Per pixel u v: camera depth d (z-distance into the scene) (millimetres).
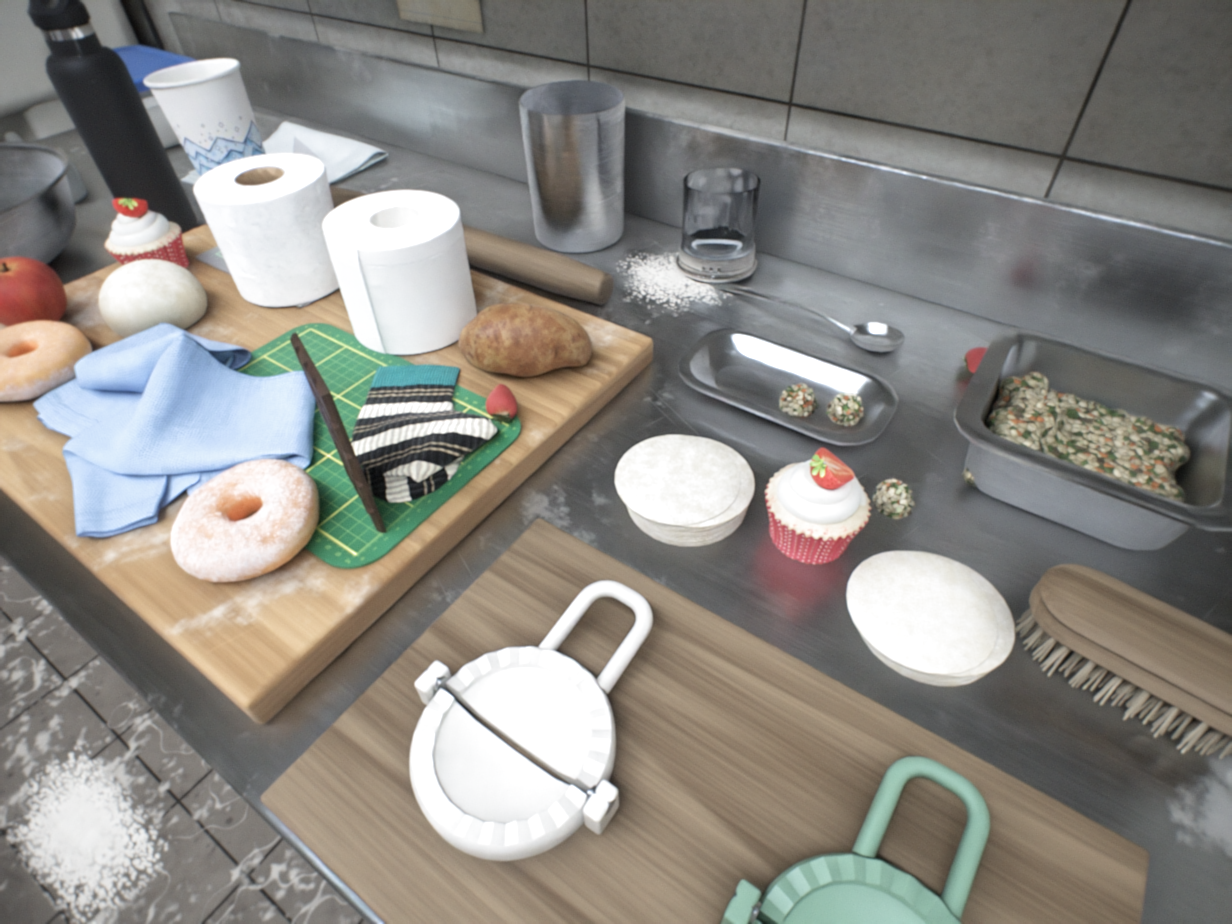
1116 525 457
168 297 615
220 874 1103
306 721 400
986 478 495
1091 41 527
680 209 804
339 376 582
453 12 847
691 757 364
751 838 336
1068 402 535
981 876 322
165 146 1029
